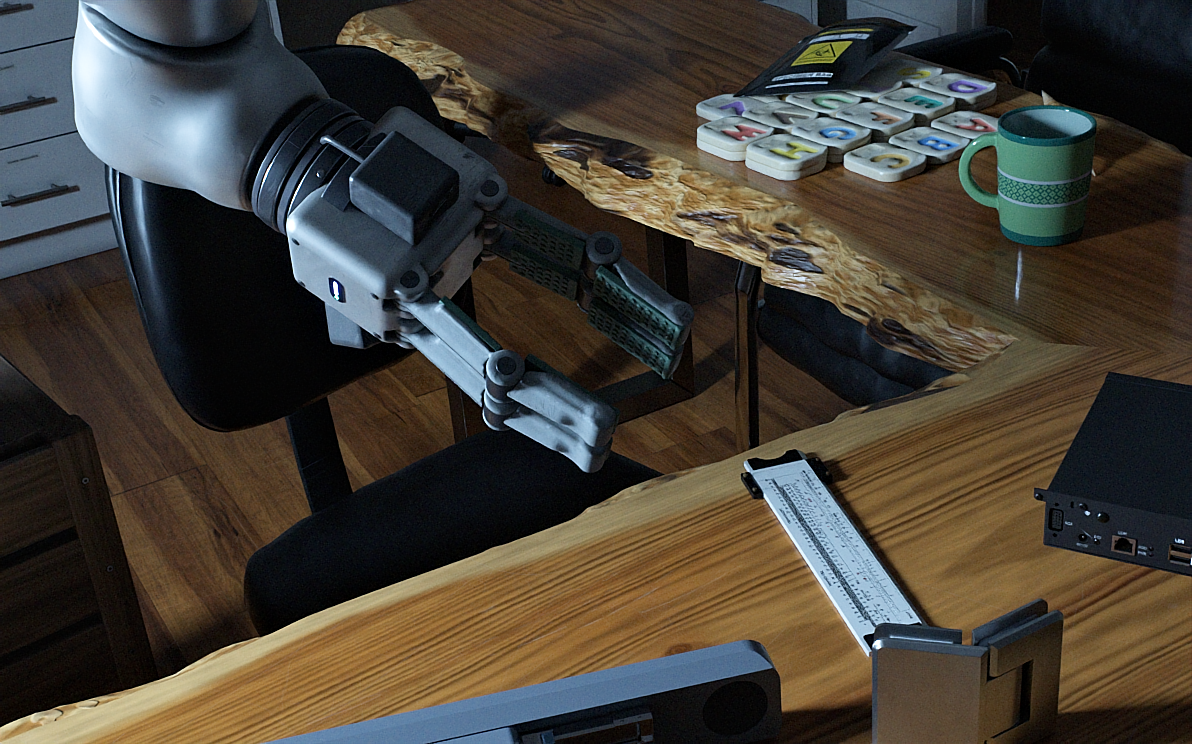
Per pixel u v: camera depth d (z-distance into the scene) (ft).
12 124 10.951
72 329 10.816
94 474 3.922
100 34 2.281
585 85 6.696
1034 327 4.638
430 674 3.489
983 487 3.957
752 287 7.509
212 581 8.210
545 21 7.500
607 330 2.430
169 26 2.252
